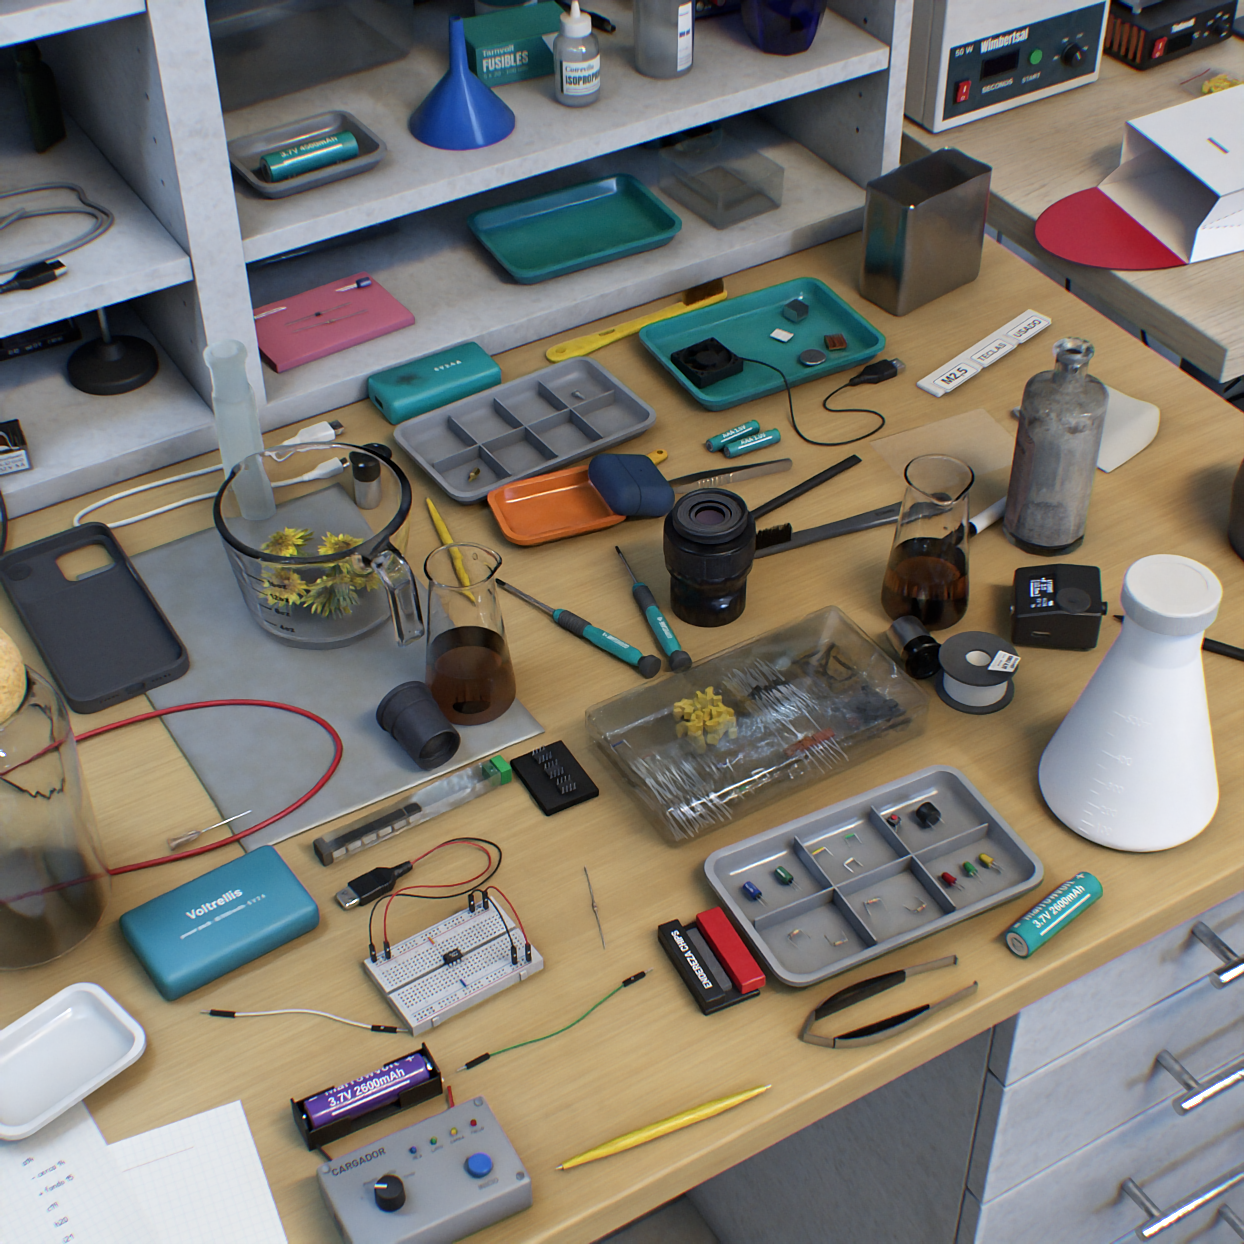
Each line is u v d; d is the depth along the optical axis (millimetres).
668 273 1617
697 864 1172
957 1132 1322
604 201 1695
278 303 1574
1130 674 1122
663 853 1179
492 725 1259
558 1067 1066
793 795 1212
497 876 1167
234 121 1529
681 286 1633
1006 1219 1370
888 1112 1406
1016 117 1847
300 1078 1064
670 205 1694
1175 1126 1434
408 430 1477
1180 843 1169
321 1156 1027
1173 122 1704
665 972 1113
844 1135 1490
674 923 1123
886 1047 1073
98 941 1135
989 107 1833
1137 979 1257
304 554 1344
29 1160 1027
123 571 1370
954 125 1823
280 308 1569
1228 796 1206
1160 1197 1501
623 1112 1045
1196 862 1167
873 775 1223
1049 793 1191
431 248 1648
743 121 1803
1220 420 1491
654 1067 1065
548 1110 1046
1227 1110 1469
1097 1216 1456
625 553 1385
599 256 1607
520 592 1348
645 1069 1065
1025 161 1786
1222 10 1922
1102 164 1780
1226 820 1191
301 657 1308
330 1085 1060
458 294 1595
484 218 1655
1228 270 1646
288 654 1311
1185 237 1683
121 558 1380
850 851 1175
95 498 1441
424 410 1504
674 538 1290
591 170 1741
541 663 1303
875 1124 1433
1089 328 1585
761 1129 1044
